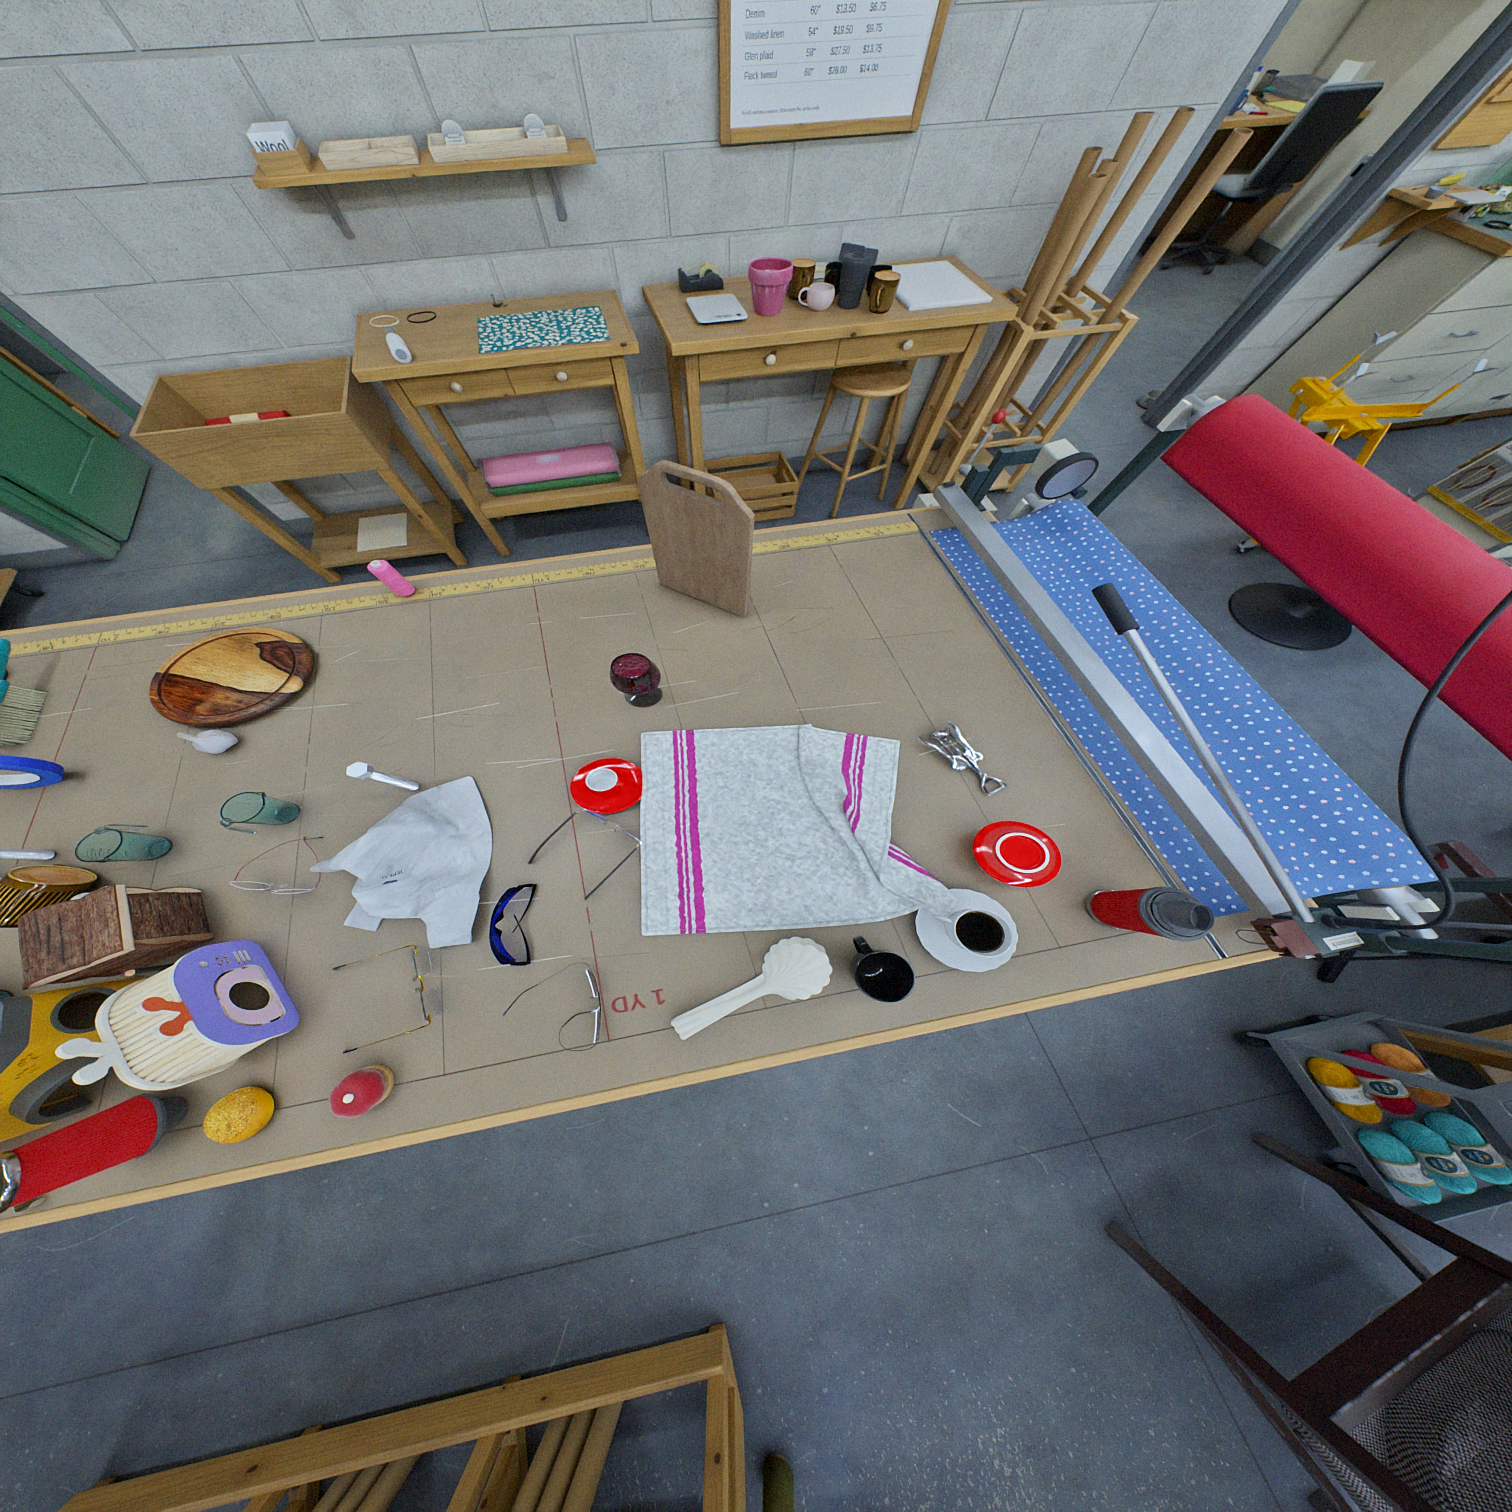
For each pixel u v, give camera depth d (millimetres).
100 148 1179
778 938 694
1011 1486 1009
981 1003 654
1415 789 1699
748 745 832
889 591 995
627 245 1532
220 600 2167
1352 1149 1147
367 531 2190
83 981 679
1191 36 1322
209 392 1693
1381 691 1884
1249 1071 1331
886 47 1240
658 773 808
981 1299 1135
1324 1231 1182
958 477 2427
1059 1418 1051
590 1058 631
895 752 823
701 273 1575
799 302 1569
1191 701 856
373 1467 985
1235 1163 1242
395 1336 1118
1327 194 3200
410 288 1537
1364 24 2886
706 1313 1129
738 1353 1100
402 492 1828
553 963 683
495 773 818
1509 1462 659
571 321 1524
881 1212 1207
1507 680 652
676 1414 1059
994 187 1556
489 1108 608
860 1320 1122
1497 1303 848
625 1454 1034
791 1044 635
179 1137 598
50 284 1385
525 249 1497
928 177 1504
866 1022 646
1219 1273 1150
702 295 1599
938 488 1030
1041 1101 1305
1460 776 1719
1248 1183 1224
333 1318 1132
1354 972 1439
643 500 784
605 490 2041
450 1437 967
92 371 1595
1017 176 1541
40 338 1494
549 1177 1244
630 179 1392
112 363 1584
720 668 911
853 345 1597
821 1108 1304
